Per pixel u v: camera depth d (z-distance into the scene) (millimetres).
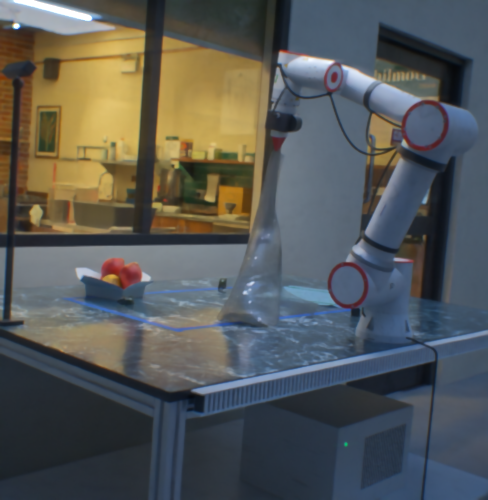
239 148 6682
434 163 1683
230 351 1669
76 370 1532
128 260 2740
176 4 2983
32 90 9215
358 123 3749
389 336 1896
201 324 1959
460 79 4611
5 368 2410
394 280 1866
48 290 2323
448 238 4729
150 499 1372
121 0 2783
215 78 7118
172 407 1337
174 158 7166
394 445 2412
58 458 2608
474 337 2101
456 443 3684
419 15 4066
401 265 1899
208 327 1926
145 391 1362
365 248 1789
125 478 2383
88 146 8465
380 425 2335
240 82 6898
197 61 7278
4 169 9056
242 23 3278
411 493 2437
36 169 9185
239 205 6655
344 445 2199
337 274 1826
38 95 9133
